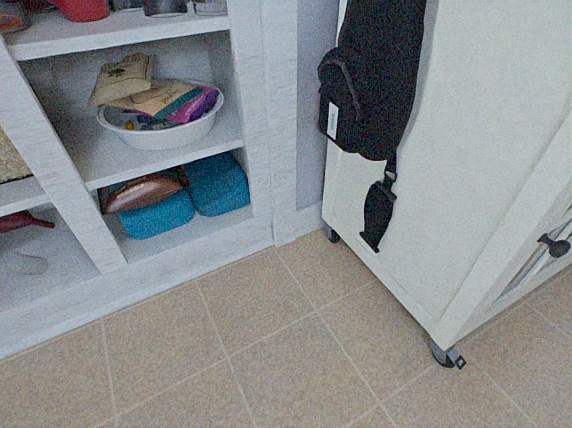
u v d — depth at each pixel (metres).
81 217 0.596
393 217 0.645
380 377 0.667
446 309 0.600
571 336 0.725
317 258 0.895
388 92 0.461
